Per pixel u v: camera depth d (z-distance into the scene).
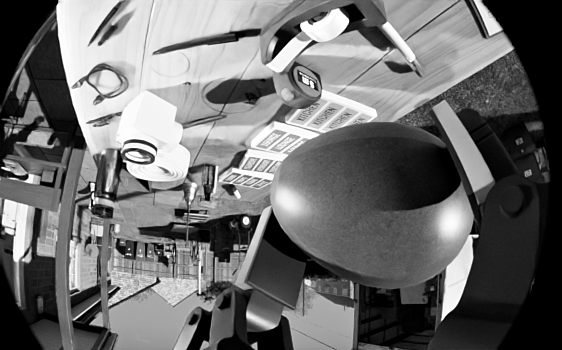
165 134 0.431
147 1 0.224
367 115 0.460
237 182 0.833
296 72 0.339
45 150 2.074
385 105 0.448
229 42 0.309
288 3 0.252
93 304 4.716
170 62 0.343
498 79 1.074
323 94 0.416
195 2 0.242
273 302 0.080
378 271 0.066
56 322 2.301
